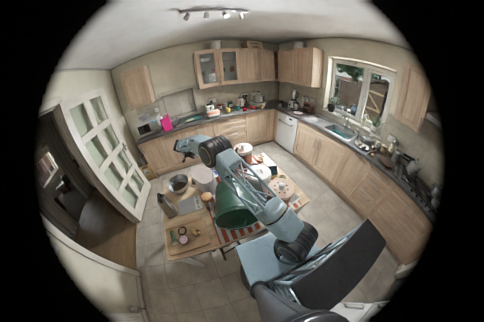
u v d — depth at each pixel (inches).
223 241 29.20
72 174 53.64
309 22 33.04
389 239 26.64
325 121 72.72
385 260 23.18
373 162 37.44
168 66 68.86
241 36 67.04
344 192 58.48
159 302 25.79
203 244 27.90
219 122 89.86
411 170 22.64
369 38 21.99
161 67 66.94
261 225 32.17
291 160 98.13
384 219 32.31
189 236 29.61
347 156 52.64
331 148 61.91
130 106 62.97
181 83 80.77
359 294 17.87
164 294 29.87
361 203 47.37
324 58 57.35
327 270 6.45
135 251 44.58
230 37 67.76
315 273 6.58
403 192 23.03
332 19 22.92
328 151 64.90
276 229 14.46
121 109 68.28
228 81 83.58
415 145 21.75
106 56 27.63
